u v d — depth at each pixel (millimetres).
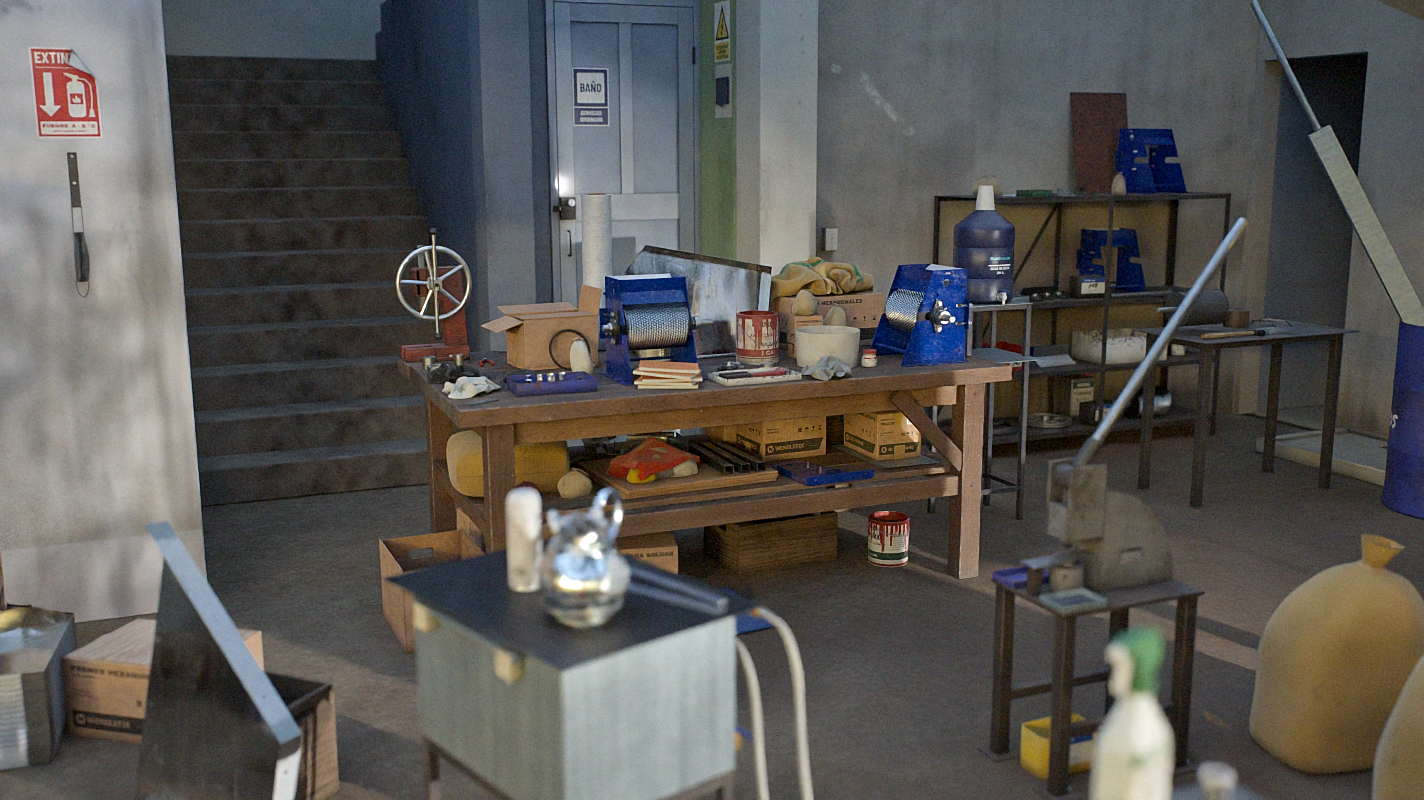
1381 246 5948
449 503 5299
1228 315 6372
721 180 6867
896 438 5147
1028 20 7196
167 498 4701
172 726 3290
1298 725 3466
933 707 3928
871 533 5263
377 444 6662
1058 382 7698
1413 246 6992
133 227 4507
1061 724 3334
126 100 4433
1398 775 3061
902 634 4519
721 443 5192
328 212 8167
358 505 6183
